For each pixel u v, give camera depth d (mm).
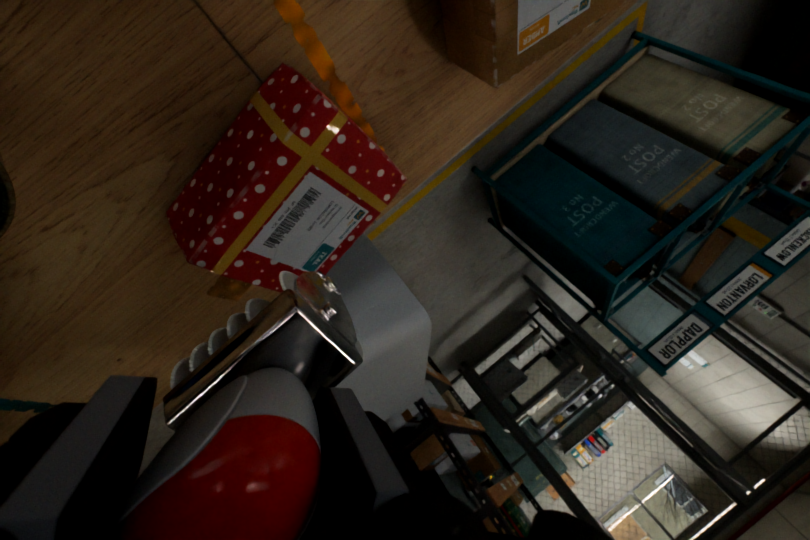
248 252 361
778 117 1590
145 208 366
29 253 336
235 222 331
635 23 1930
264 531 51
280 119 315
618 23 1857
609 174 1751
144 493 51
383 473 55
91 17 260
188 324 495
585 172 1899
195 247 334
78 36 263
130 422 53
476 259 2711
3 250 323
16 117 273
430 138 514
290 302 92
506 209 2085
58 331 400
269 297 546
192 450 53
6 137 277
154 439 2011
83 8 255
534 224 1900
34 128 282
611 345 5977
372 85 413
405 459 68
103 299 405
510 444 5807
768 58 2997
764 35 2899
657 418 3414
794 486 3981
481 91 509
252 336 91
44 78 267
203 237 330
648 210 1684
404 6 375
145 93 305
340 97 401
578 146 1861
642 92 1866
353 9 351
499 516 1342
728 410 4916
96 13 260
